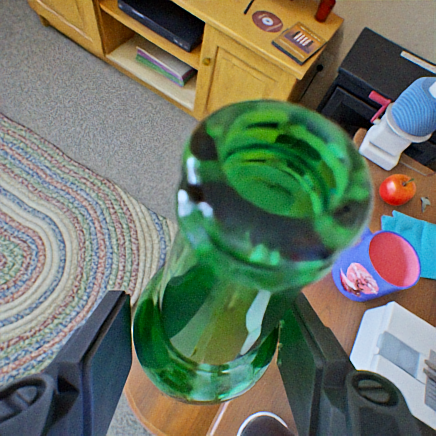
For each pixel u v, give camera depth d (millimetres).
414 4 1183
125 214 1276
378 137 630
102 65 1608
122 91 1564
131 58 1553
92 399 76
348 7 1270
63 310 1083
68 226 1210
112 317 93
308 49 1092
